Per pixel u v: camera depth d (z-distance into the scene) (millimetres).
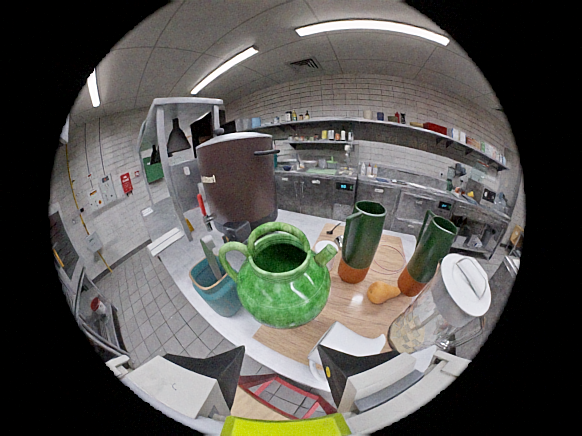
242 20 377
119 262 1193
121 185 1232
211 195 421
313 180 1847
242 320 288
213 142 337
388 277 362
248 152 380
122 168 1188
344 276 370
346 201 1744
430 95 874
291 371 166
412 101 1124
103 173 852
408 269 280
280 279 184
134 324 530
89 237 603
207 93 1805
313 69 1410
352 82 1467
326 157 2282
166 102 320
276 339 242
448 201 971
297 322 177
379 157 1832
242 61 1091
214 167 370
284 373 161
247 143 367
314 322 280
